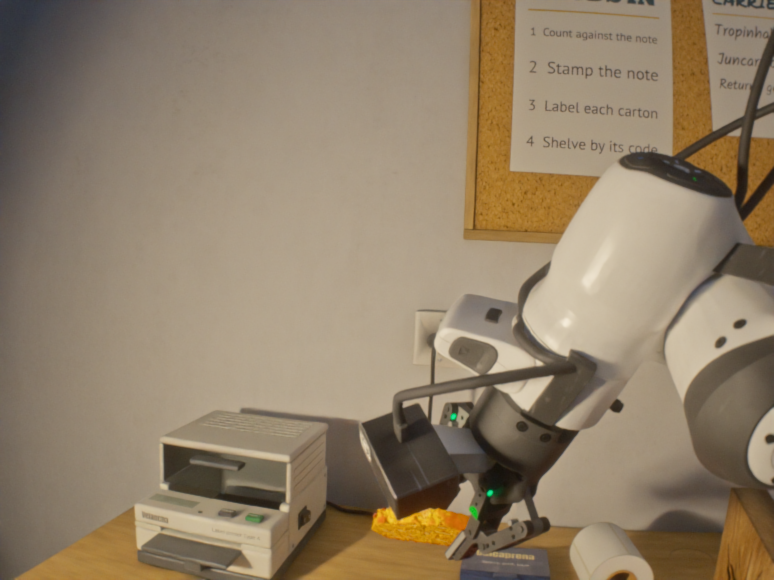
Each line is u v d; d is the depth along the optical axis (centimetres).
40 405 111.6
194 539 69.1
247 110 100.4
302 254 99.1
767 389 26.1
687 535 84.9
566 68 88.0
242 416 90.2
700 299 34.0
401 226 95.7
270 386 101.0
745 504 54.2
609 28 86.3
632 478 89.5
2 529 115.9
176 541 67.8
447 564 77.7
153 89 104.1
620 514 90.0
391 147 95.6
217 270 102.3
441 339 39.8
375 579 72.9
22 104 110.7
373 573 74.5
